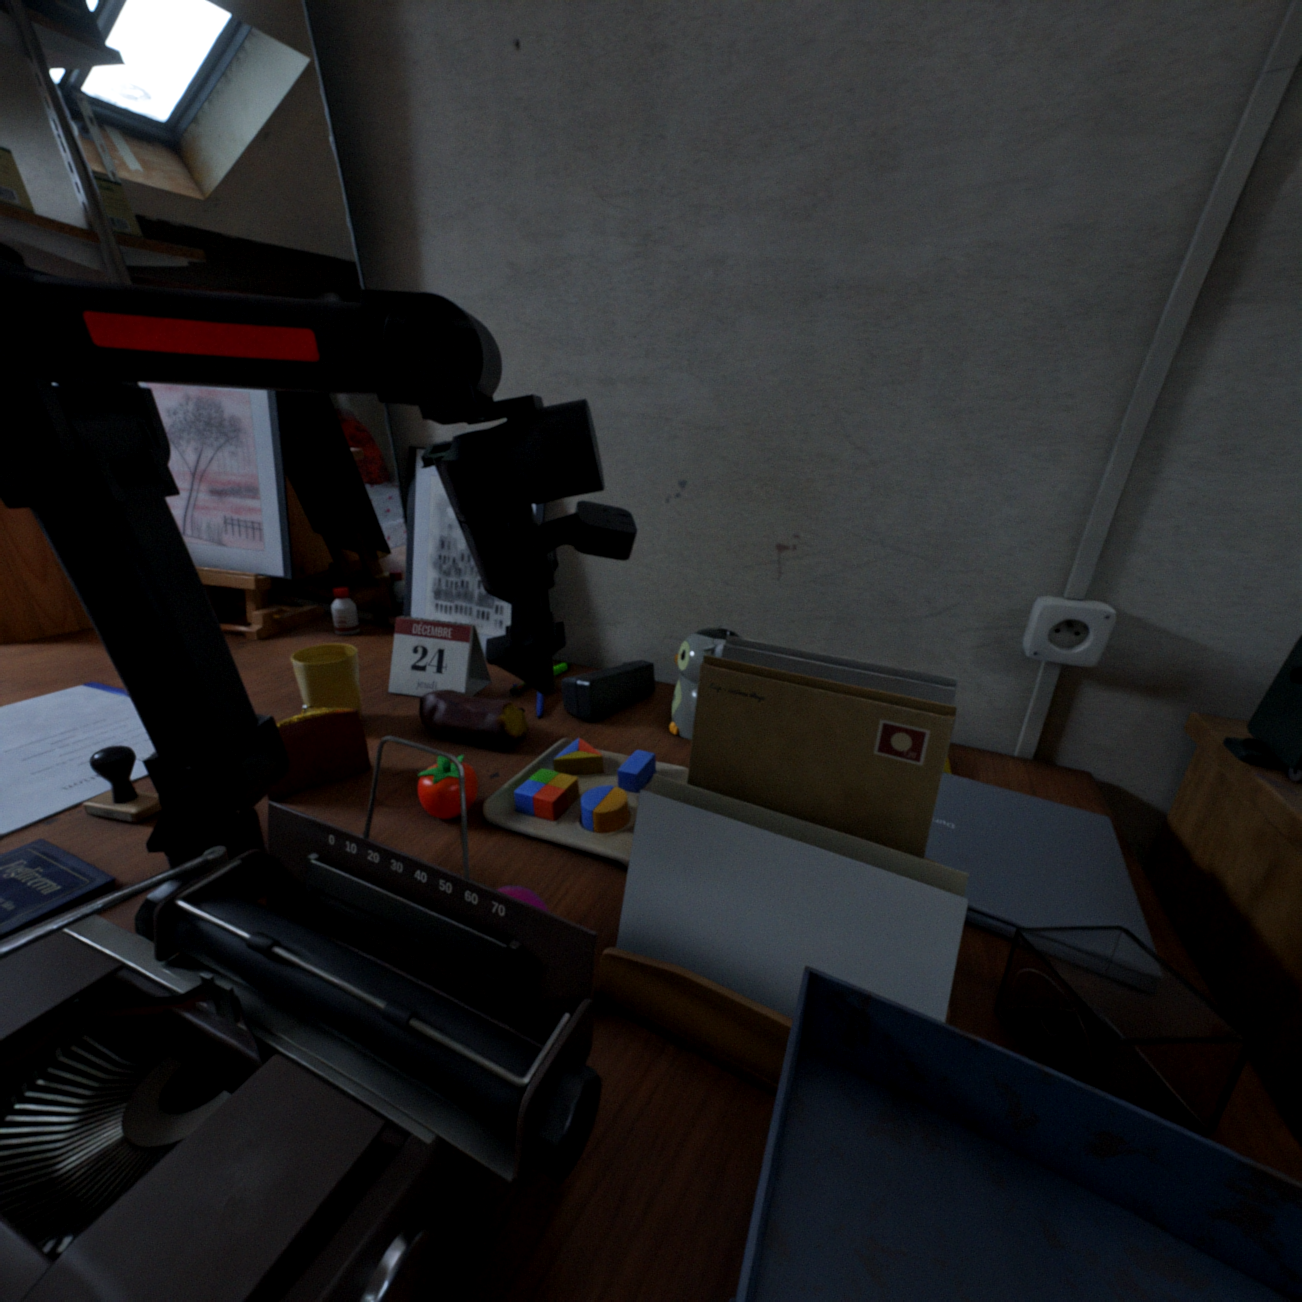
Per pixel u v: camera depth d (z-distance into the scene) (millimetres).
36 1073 339
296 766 662
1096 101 623
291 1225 252
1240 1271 252
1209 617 705
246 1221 254
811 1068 300
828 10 678
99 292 372
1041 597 754
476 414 387
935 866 368
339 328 379
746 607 912
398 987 323
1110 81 617
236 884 406
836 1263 238
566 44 784
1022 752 813
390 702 890
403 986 325
